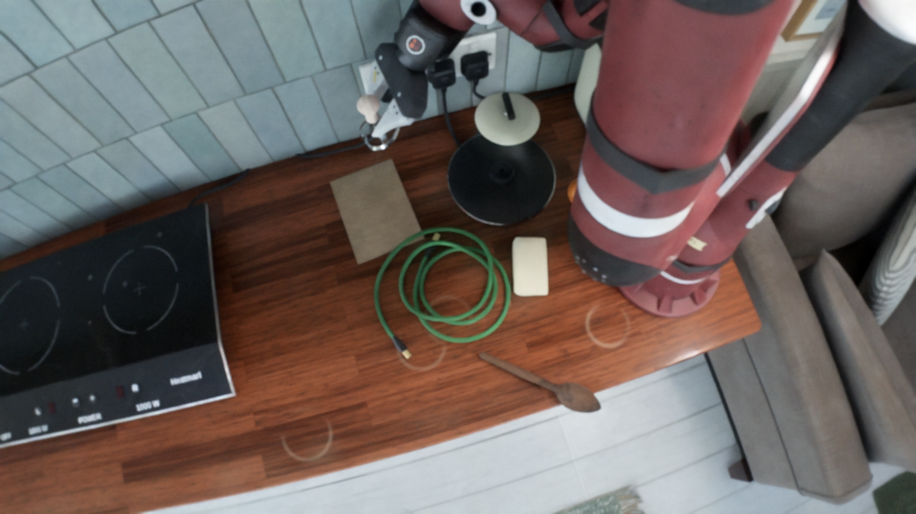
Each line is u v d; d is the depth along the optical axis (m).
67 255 0.829
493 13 0.565
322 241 0.894
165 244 0.830
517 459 1.583
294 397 0.797
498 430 1.618
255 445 0.769
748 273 1.113
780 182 0.504
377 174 0.935
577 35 0.541
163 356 0.759
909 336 1.225
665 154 0.318
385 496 1.550
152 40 0.604
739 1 0.207
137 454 0.762
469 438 1.612
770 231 1.106
